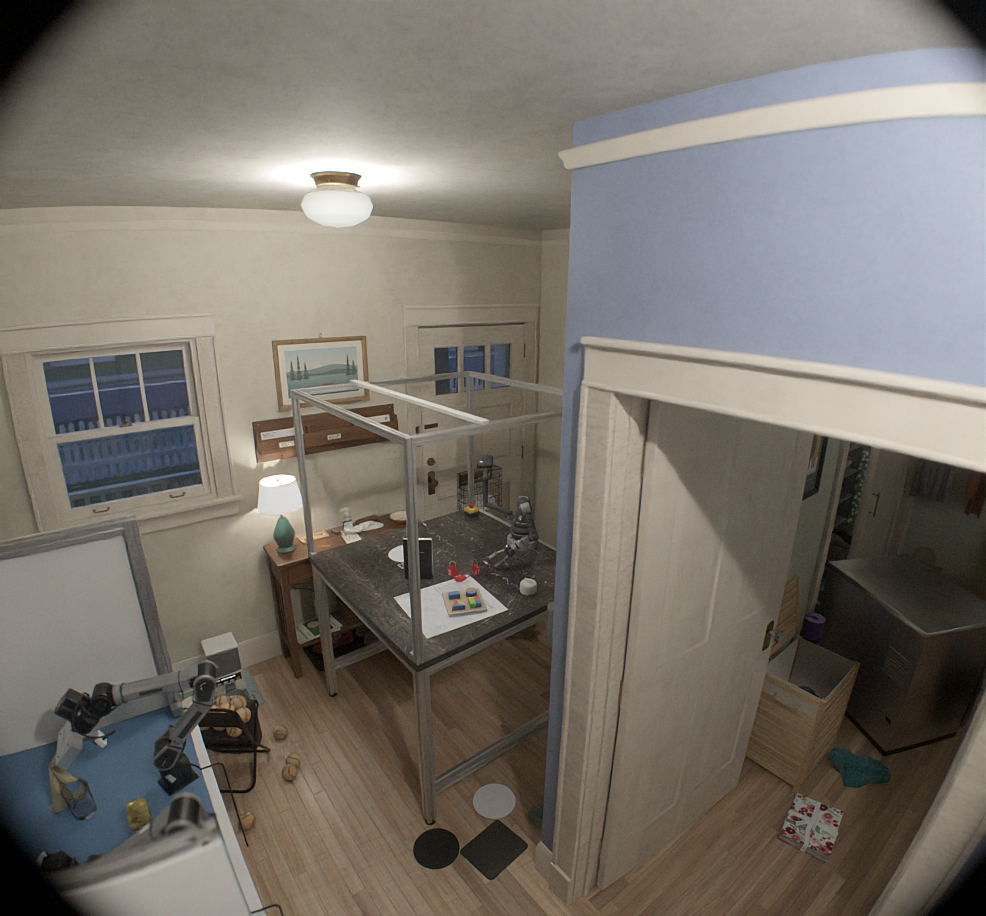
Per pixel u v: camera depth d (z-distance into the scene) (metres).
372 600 2.452
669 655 1.791
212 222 2.626
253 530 3.170
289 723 2.880
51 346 2.323
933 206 0.780
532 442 4.371
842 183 0.884
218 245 2.694
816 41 0.776
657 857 2.162
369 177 2.031
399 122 1.332
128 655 1.686
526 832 2.293
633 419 1.427
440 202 2.665
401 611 2.372
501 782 2.557
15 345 2.226
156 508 2.806
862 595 2.819
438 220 3.390
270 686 3.157
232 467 2.987
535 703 3.088
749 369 1.075
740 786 2.502
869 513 3.455
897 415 0.872
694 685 1.941
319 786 2.493
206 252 2.667
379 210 2.934
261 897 1.935
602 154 1.264
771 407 1.052
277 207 2.731
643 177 1.206
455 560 2.824
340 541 3.277
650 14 0.747
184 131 1.304
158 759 1.415
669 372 1.227
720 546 1.798
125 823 1.335
